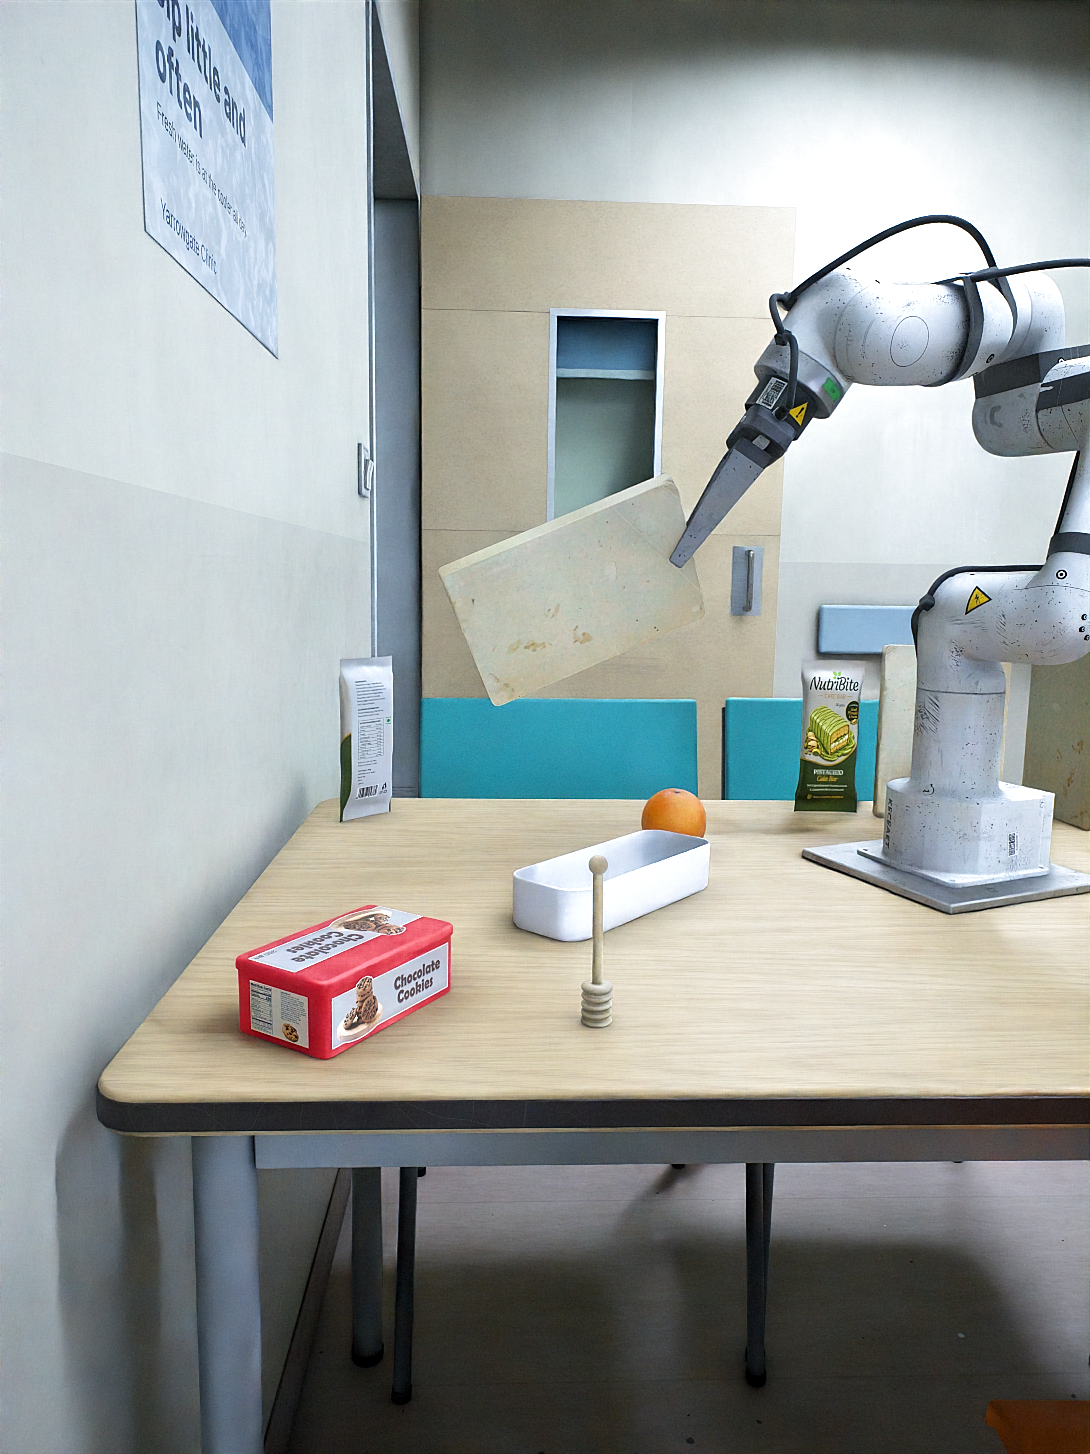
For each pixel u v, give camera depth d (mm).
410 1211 1267
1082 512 855
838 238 3046
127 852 682
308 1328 1344
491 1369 1338
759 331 2887
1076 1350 1390
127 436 675
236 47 936
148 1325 734
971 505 3176
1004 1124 586
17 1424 535
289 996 611
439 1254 1561
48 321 557
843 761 1252
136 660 695
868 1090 581
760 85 2977
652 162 2993
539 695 3004
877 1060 615
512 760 1625
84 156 603
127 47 671
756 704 1692
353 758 1164
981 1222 1662
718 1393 1305
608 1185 1745
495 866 1011
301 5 1237
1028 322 913
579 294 2851
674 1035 644
